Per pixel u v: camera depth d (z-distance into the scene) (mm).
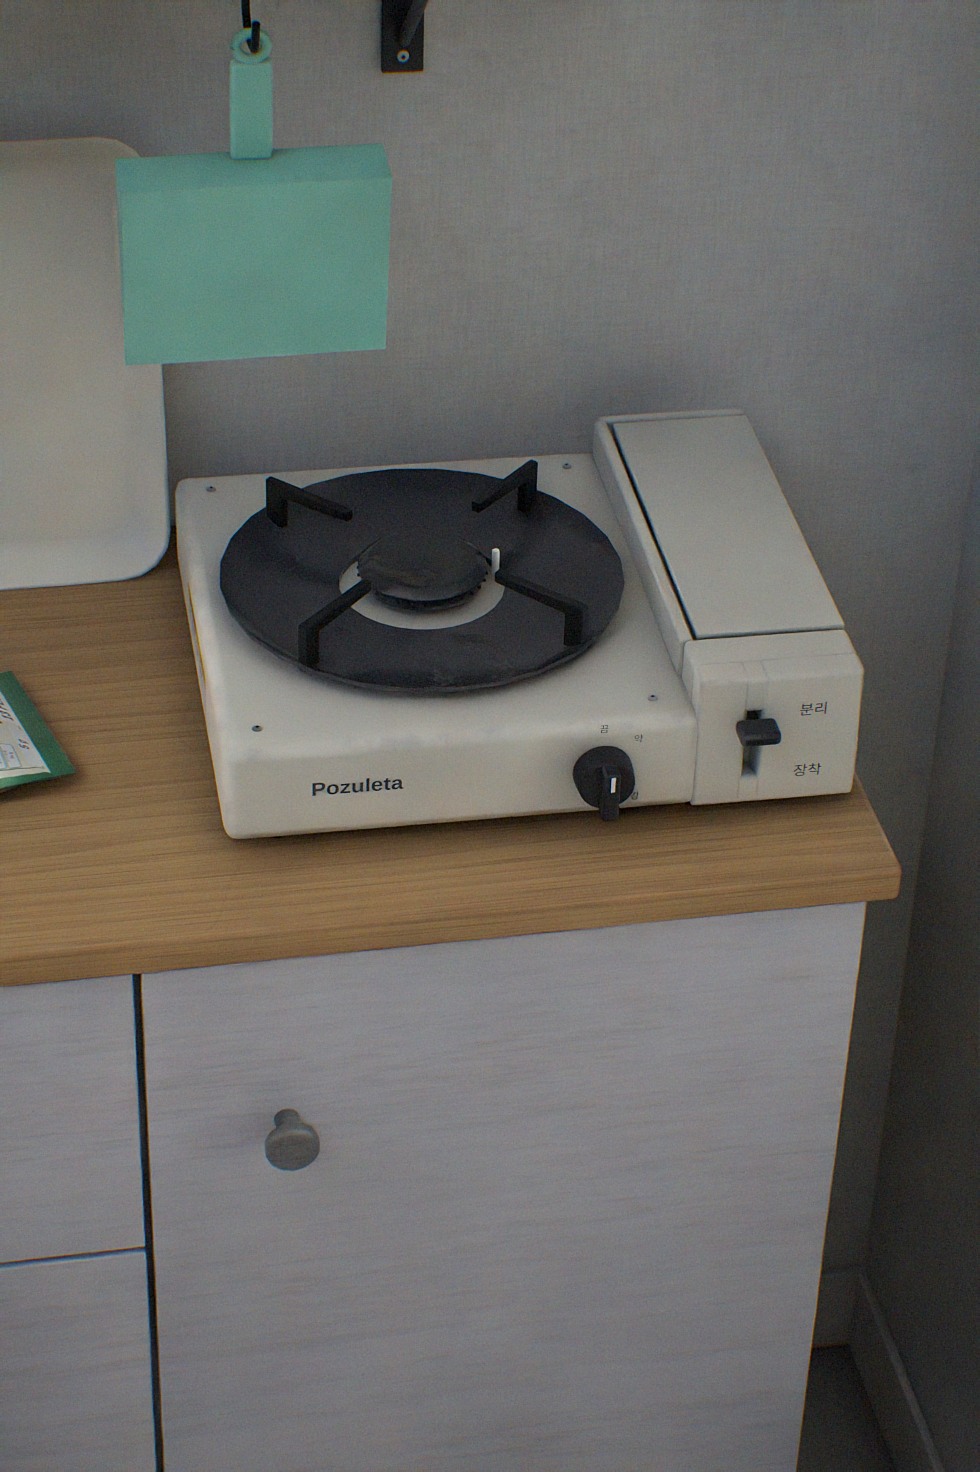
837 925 1712
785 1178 1817
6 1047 1652
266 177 1630
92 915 1633
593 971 1698
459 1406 1877
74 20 1747
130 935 1621
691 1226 1826
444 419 1940
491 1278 1820
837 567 2061
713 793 1699
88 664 1817
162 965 1627
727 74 1841
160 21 1757
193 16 1758
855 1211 2415
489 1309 1834
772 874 1676
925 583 2081
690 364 1950
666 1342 1879
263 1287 1789
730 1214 1826
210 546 1789
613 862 1681
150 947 1619
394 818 1671
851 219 1912
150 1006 1654
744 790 1701
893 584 2077
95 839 1685
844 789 1713
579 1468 1930
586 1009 1713
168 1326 1793
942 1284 2254
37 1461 1837
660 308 1923
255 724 1650
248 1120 1713
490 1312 1836
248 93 1612
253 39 1575
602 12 1803
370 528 1804
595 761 1658
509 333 1913
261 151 1637
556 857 1683
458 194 1853
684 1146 1787
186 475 1928
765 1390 1920
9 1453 1828
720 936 1700
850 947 1723
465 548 1757
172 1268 1767
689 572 1740
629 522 1792
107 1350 1795
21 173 1788
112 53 1762
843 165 1890
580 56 1816
